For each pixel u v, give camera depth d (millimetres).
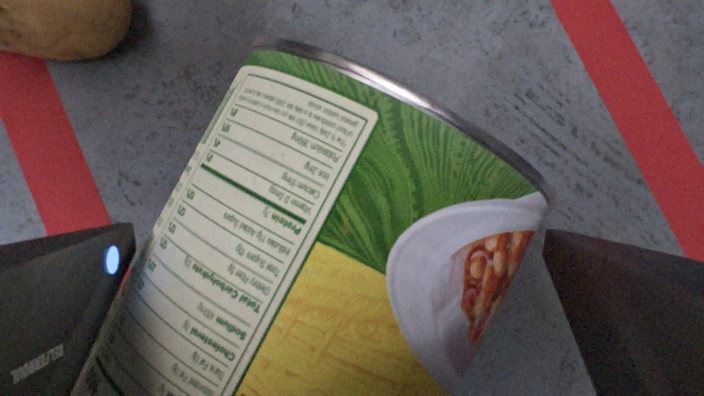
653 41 354
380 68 347
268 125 100
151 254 108
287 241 93
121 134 337
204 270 97
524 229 108
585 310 93
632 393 77
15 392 72
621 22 355
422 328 98
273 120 99
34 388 76
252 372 92
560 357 322
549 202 115
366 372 94
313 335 92
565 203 336
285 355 92
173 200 112
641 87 348
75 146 335
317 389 92
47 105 339
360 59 348
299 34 350
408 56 349
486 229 100
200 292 96
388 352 95
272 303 92
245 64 115
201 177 106
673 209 336
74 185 332
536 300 326
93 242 94
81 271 90
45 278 79
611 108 346
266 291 93
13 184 331
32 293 76
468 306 103
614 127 344
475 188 97
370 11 353
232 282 94
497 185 99
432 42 350
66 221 328
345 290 93
